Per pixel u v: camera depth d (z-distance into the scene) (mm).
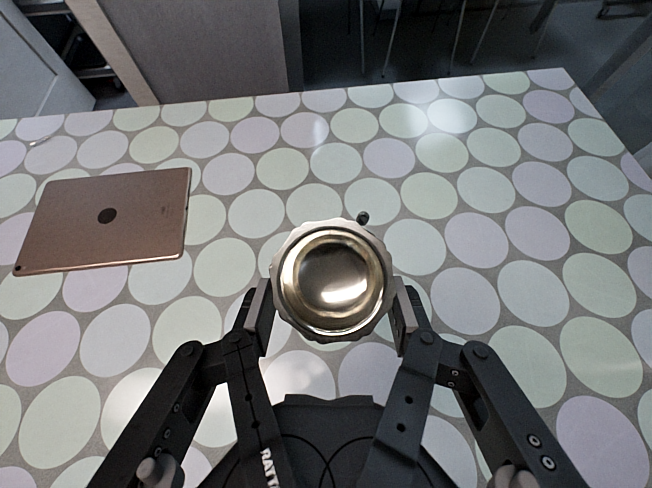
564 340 329
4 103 1199
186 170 447
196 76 629
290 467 70
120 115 515
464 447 287
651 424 291
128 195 428
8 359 335
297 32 602
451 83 531
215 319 350
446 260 376
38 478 284
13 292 372
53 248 392
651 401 300
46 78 1407
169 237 395
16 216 424
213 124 499
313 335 135
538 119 485
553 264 370
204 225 409
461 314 345
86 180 443
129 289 369
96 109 1696
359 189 430
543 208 407
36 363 332
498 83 528
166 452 93
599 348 324
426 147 463
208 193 434
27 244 395
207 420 303
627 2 1890
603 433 289
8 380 325
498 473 78
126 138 489
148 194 428
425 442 290
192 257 387
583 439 287
